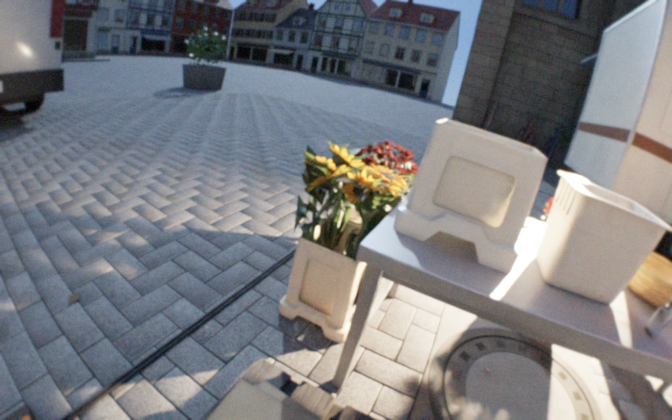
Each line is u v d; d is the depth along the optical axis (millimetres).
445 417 779
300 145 3247
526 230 885
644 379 934
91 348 687
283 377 678
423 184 659
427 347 1044
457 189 651
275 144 3095
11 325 606
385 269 606
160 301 951
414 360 978
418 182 663
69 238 1067
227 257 1282
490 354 1050
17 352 548
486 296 532
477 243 626
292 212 1807
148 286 996
